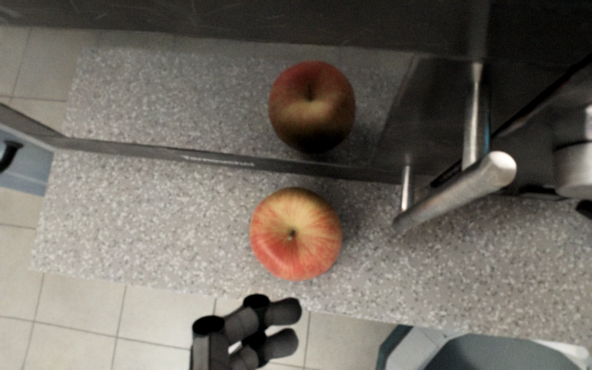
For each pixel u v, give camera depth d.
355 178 0.333
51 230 0.370
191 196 0.367
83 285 1.270
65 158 0.384
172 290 0.351
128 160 0.378
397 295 0.335
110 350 1.223
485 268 0.334
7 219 1.336
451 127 0.196
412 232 0.345
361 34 0.128
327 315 1.195
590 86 0.140
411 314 0.332
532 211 0.340
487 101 0.147
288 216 0.292
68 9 0.133
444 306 0.331
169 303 1.238
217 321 0.188
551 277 0.328
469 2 0.107
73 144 0.341
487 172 0.126
